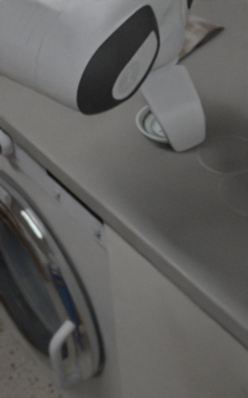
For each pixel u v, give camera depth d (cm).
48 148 91.3
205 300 69.2
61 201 104.4
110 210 80.3
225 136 90.7
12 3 60.0
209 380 80.4
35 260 112.9
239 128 92.0
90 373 119.6
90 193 83.2
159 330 86.9
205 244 74.4
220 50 110.3
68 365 120.6
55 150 90.8
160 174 85.0
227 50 110.1
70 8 57.3
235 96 98.7
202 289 69.2
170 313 82.2
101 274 103.4
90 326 112.9
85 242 103.8
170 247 74.4
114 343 110.5
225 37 113.9
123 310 94.4
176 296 79.1
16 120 97.4
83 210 98.5
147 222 78.0
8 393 157.2
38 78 58.8
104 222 93.9
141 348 94.3
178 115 70.7
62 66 56.8
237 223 76.8
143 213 79.3
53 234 117.3
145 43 58.9
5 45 59.6
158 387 94.7
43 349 134.7
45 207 112.6
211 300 68.2
